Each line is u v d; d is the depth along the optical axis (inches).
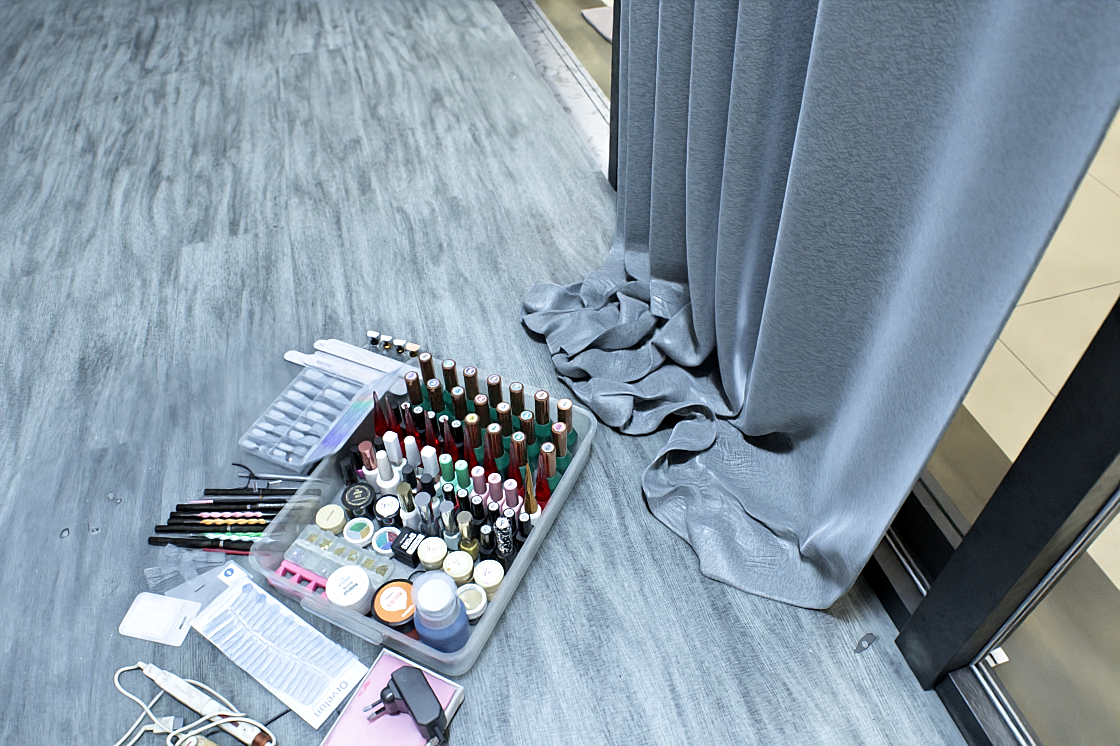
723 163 35.28
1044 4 18.00
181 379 44.35
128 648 32.93
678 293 45.78
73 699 31.33
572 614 33.90
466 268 51.00
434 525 35.63
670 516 37.21
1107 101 15.93
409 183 58.35
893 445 27.98
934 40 23.05
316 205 56.56
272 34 79.19
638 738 30.14
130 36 80.37
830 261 29.94
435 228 54.21
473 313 47.88
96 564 35.87
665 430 41.11
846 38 24.04
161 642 33.08
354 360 44.74
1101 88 16.23
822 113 26.13
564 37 76.65
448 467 36.01
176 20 83.02
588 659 32.46
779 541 36.12
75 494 38.67
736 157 31.48
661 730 30.34
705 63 31.91
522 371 44.33
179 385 44.02
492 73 71.27
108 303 49.28
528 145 61.93
